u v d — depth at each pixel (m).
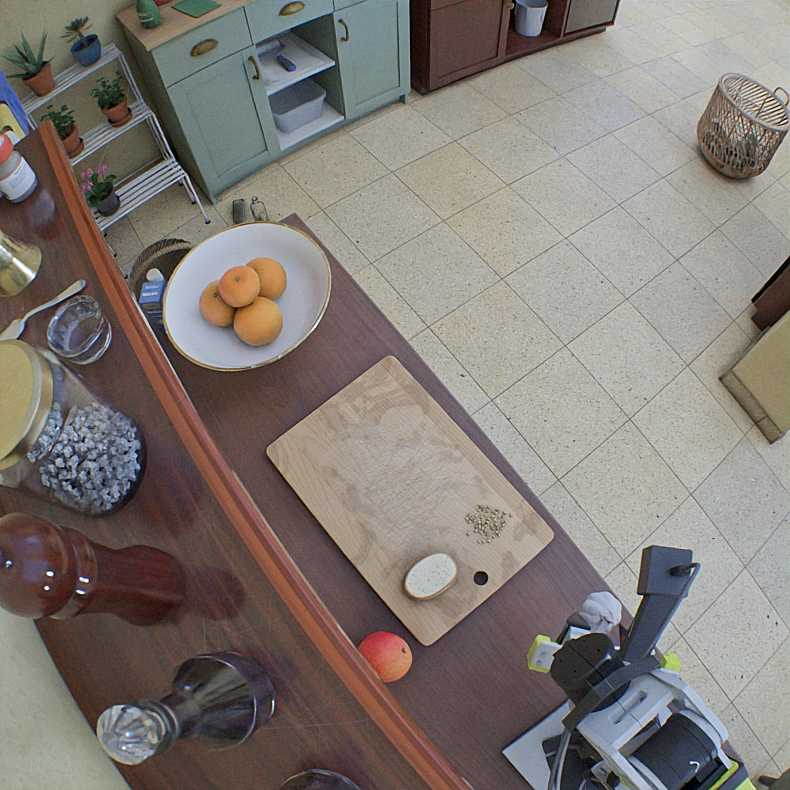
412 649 0.753
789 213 2.109
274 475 0.846
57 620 0.327
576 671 0.392
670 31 2.655
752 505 1.649
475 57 2.215
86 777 0.254
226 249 0.881
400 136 2.231
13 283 0.418
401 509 0.805
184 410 0.381
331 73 1.969
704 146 2.096
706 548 1.608
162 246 1.859
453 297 1.936
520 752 0.683
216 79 1.608
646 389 1.805
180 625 0.329
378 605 0.776
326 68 1.973
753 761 1.327
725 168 2.081
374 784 0.293
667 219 2.067
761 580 1.557
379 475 0.823
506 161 2.170
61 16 1.290
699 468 1.702
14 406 0.243
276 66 1.877
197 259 0.859
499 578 0.767
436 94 2.338
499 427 1.769
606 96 2.353
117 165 2.028
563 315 1.906
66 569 0.207
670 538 1.626
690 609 1.541
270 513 0.825
